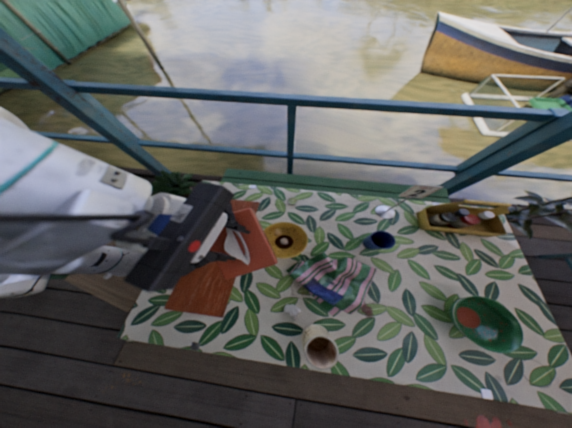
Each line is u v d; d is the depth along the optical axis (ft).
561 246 4.472
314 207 2.463
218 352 1.675
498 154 2.942
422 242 2.199
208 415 3.045
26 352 3.492
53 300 3.950
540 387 1.537
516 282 1.960
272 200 2.528
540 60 9.427
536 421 2.979
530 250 4.427
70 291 4.055
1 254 0.391
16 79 2.909
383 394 3.159
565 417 2.999
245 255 1.205
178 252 0.497
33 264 0.441
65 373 3.332
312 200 2.521
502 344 1.573
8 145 0.365
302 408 3.075
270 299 1.894
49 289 4.065
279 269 2.050
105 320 3.752
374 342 1.703
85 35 13.946
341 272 1.905
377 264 2.070
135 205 0.537
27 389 3.247
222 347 1.694
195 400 3.138
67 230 0.388
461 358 1.638
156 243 0.471
